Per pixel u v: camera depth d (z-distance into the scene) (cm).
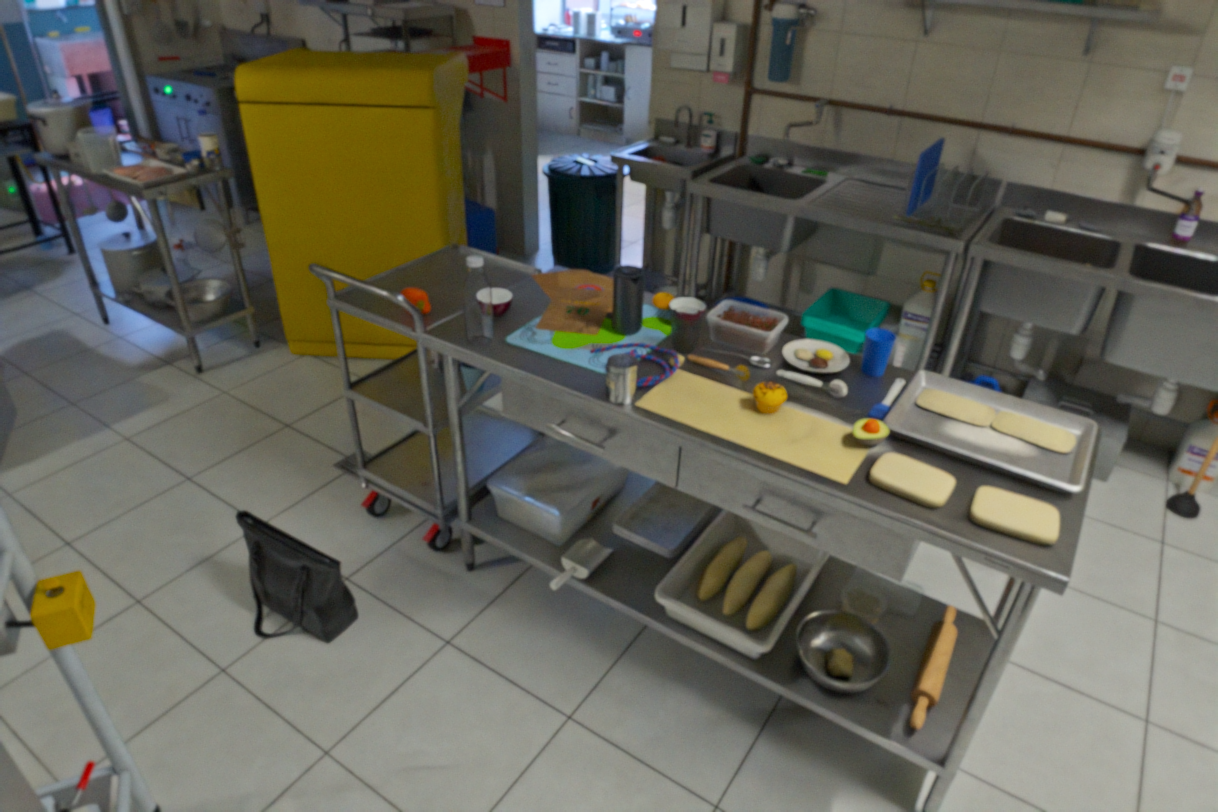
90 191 581.7
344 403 340.2
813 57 341.0
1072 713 215.1
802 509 163.9
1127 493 301.6
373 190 330.1
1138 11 254.1
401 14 398.5
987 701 161.9
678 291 387.6
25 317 401.8
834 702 191.0
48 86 580.5
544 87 750.7
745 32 352.7
